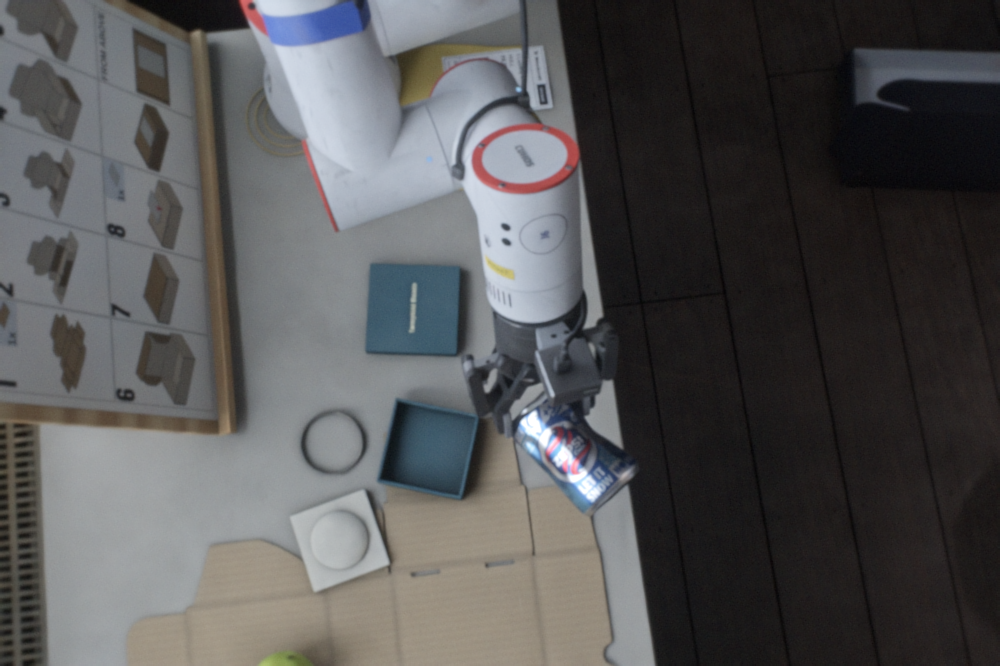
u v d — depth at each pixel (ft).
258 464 3.798
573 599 3.700
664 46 6.837
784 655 6.080
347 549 3.678
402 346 3.834
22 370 3.086
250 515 3.762
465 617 3.686
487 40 4.133
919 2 6.907
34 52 3.368
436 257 3.956
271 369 3.868
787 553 6.195
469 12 3.546
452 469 3.778
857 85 6.783
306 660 3.528
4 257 3.112
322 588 3.682
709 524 6.227
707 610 6.129
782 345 6.445
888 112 5.748
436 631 3.676
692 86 6.781
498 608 3.692
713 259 6.552
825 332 6.461
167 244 3.712
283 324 3.902
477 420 3.744
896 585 6.160
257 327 3.899
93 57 3.587
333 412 3.813
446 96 2.939
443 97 2.938
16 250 3.154
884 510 6.247
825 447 6.321
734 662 6.071
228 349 3.808
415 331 3.845
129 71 3.724
